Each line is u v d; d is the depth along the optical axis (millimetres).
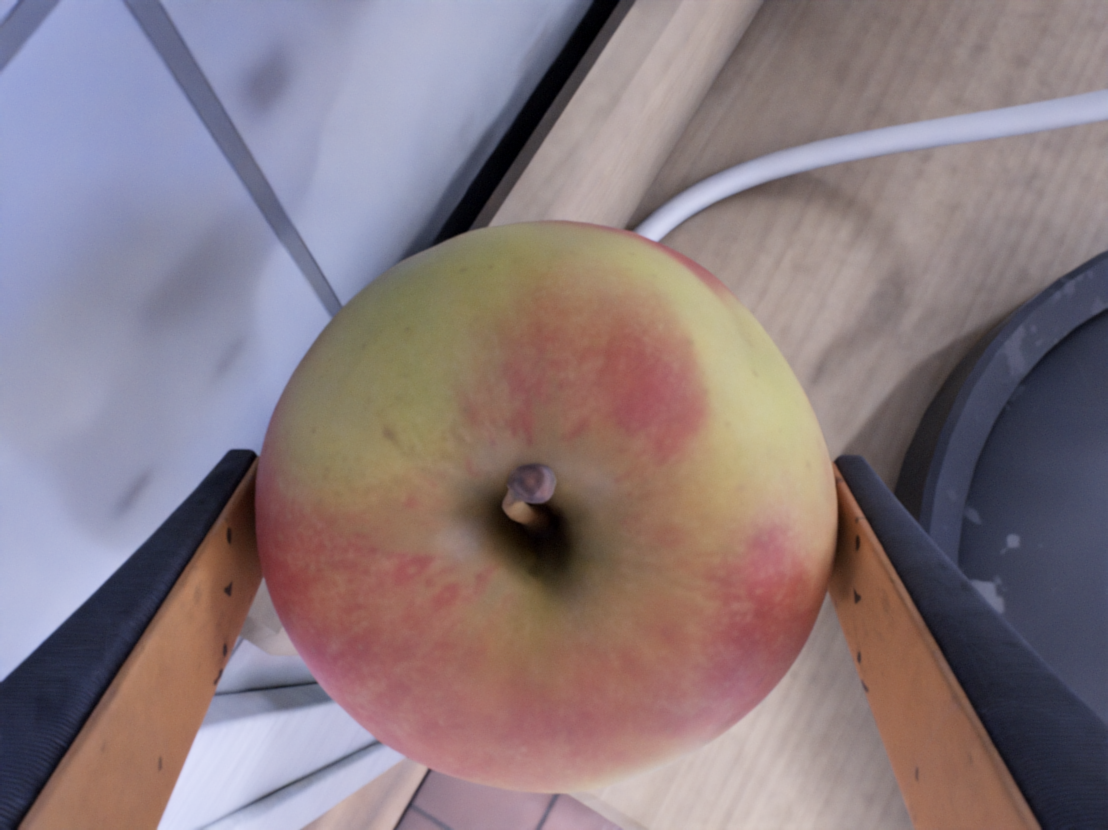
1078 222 234
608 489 80
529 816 1033
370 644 81
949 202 236
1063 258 232
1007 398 206
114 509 128
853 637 92
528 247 85
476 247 86
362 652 82
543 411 78
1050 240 233
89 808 65
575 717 81
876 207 235
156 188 101
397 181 158
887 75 245
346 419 82
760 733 203
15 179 83
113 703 69
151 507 137
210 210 112
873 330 227
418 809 1034
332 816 1028
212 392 136
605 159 176
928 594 80
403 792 1035
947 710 70
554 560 86
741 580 80
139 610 77
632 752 84
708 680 82
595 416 78
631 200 219
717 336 83
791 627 84
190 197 107
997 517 199
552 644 81
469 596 81
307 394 86
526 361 78
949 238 233
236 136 109
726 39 224
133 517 134
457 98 163
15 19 74
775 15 250
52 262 92
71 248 94
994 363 201
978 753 65
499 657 81
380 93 136
